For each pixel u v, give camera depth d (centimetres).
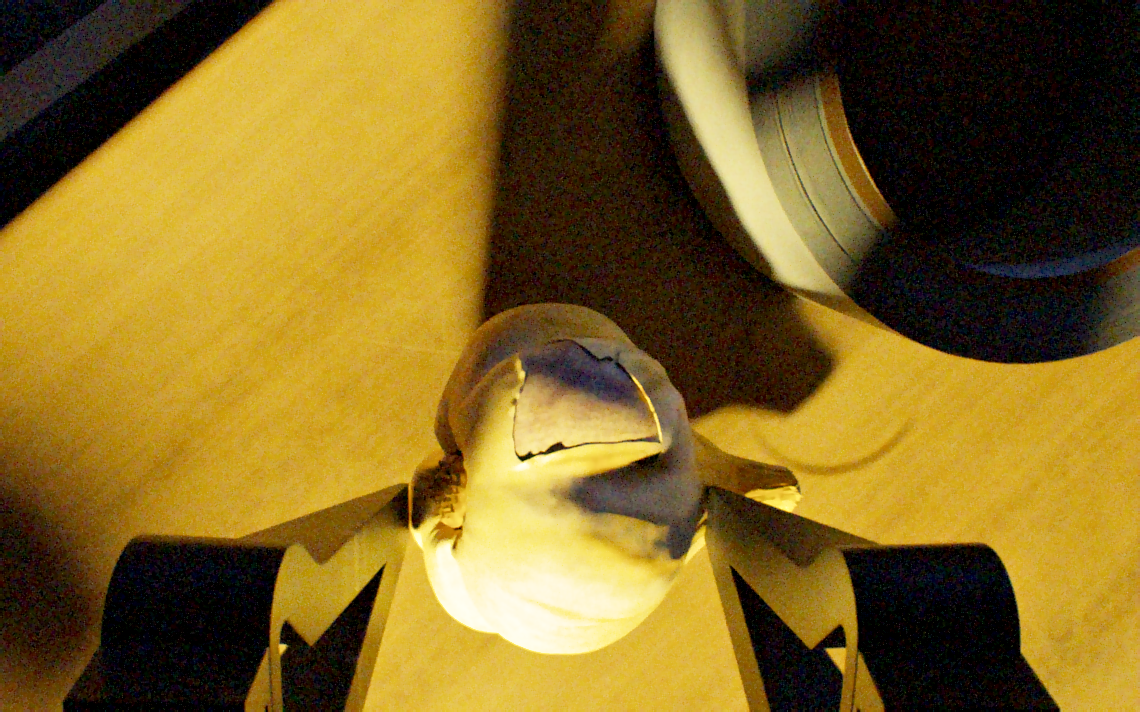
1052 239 23.9
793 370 25.9
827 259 20.6
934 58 25.3
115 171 21.9
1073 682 29.4
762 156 20.0
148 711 13.5
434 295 23.7
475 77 23.1
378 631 20.3
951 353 21.5
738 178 21.4
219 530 23.6
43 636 23.2
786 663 19.2
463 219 23.6
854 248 20.7
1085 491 28.4
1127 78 25.1
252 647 14.6
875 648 14.8
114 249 22.1
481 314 24.0
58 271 22.0
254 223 22.6
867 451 26.8
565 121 23.7
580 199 24.1
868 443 26.7
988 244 24.9
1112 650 29.5
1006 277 21.5
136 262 22.3
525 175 23.7
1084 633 29.2
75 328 22.2
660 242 24.6
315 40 22.3
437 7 22.7
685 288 25.0
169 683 13.8
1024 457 27.8
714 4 20.7
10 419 22.3
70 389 22.4
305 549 16.0
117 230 22.1
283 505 23.8
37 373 22.2
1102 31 25.9
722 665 27.0
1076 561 28.7
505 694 25.8
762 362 25.7
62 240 21.9
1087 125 25.9
